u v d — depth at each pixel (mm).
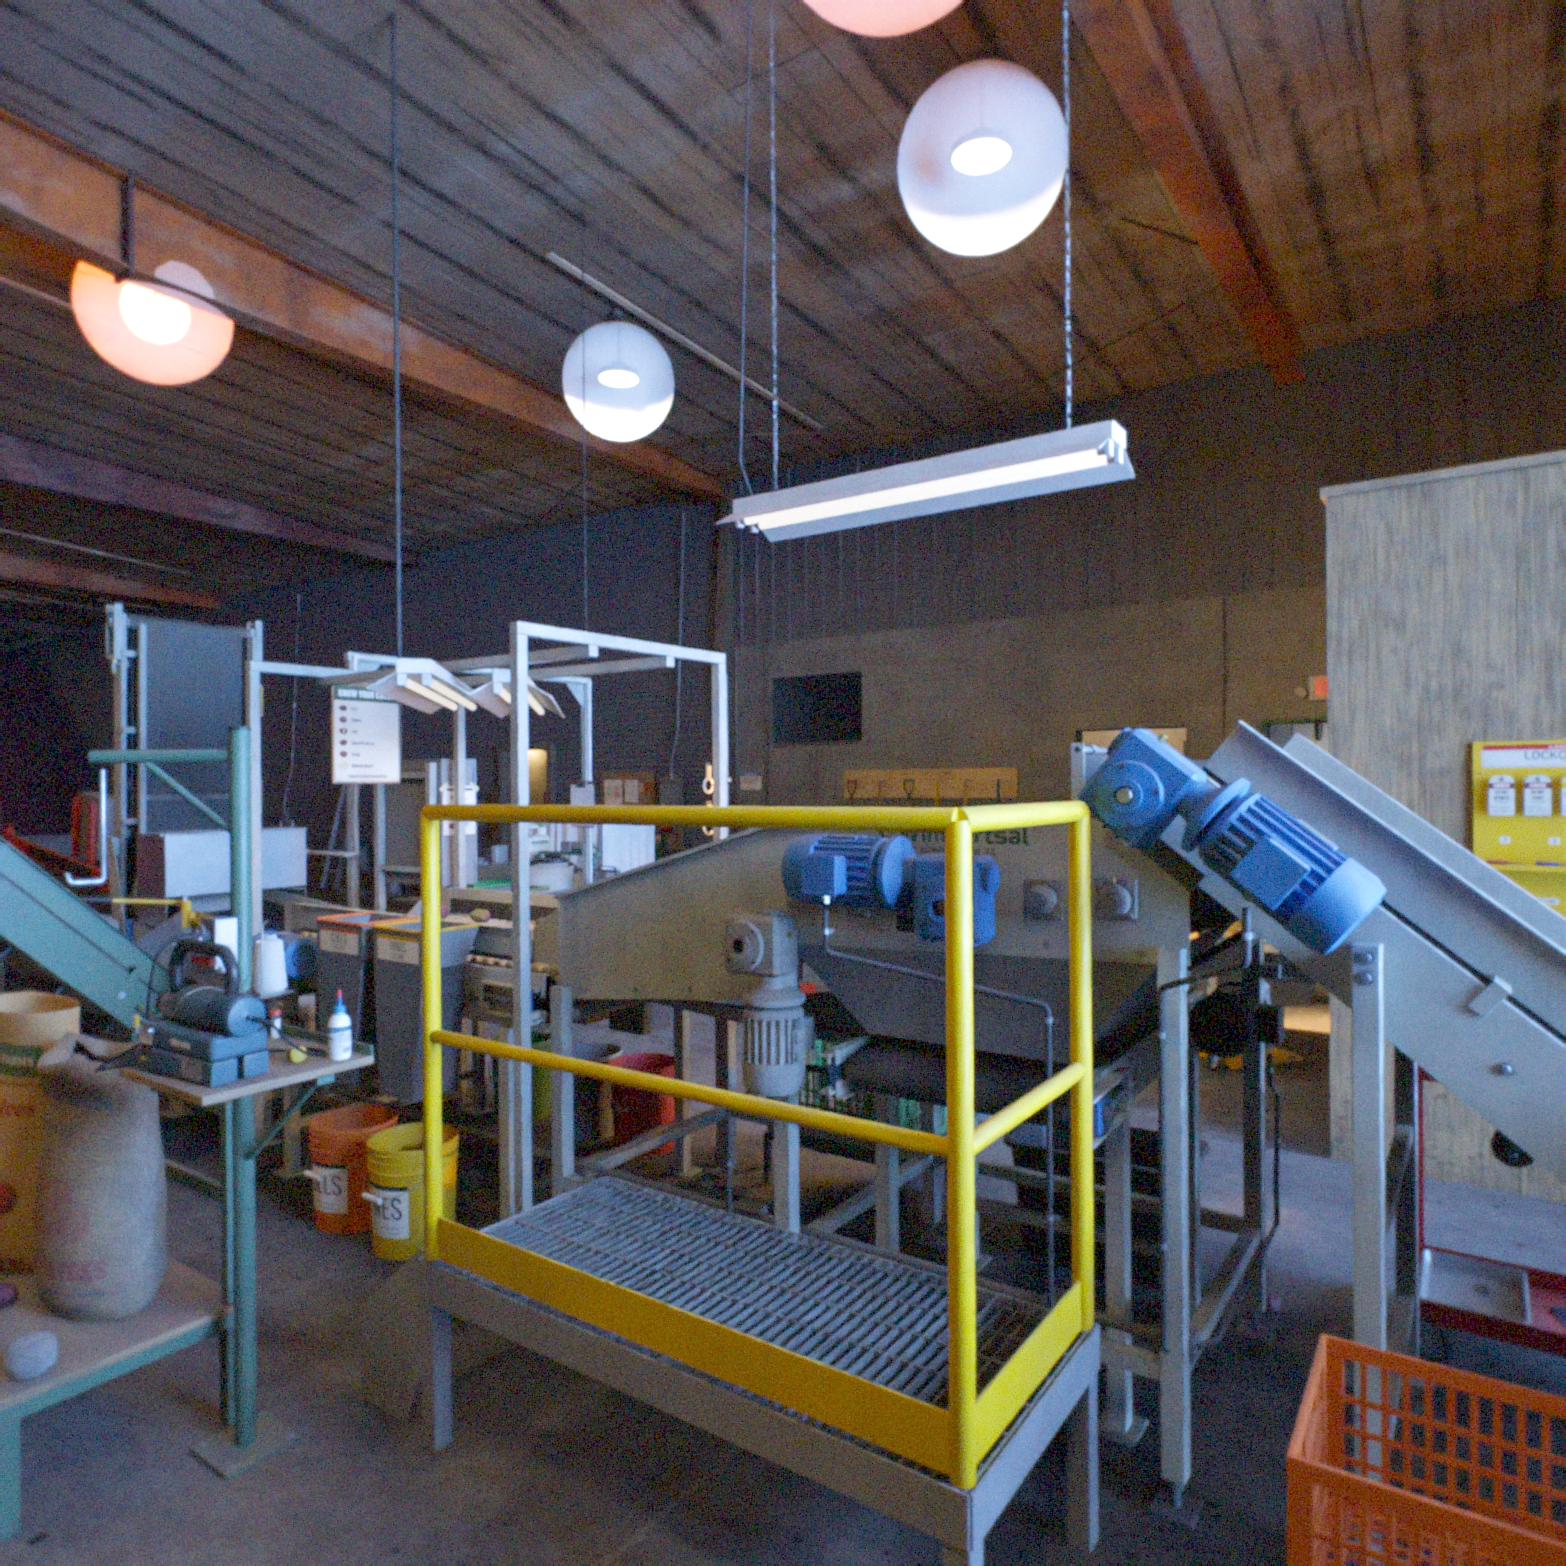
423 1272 2433
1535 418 7688
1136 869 2278
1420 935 2011
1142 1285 3201
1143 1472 2335
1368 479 8336
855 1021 3298
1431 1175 4038
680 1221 2655
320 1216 3643
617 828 8359
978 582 10324
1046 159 5713
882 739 10959
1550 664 3811
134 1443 2469
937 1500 1650
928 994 2582
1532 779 3815
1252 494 8842
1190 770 2019
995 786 10194
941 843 2555
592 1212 2729
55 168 6545
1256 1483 2296
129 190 6791
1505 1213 3707
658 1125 4362
